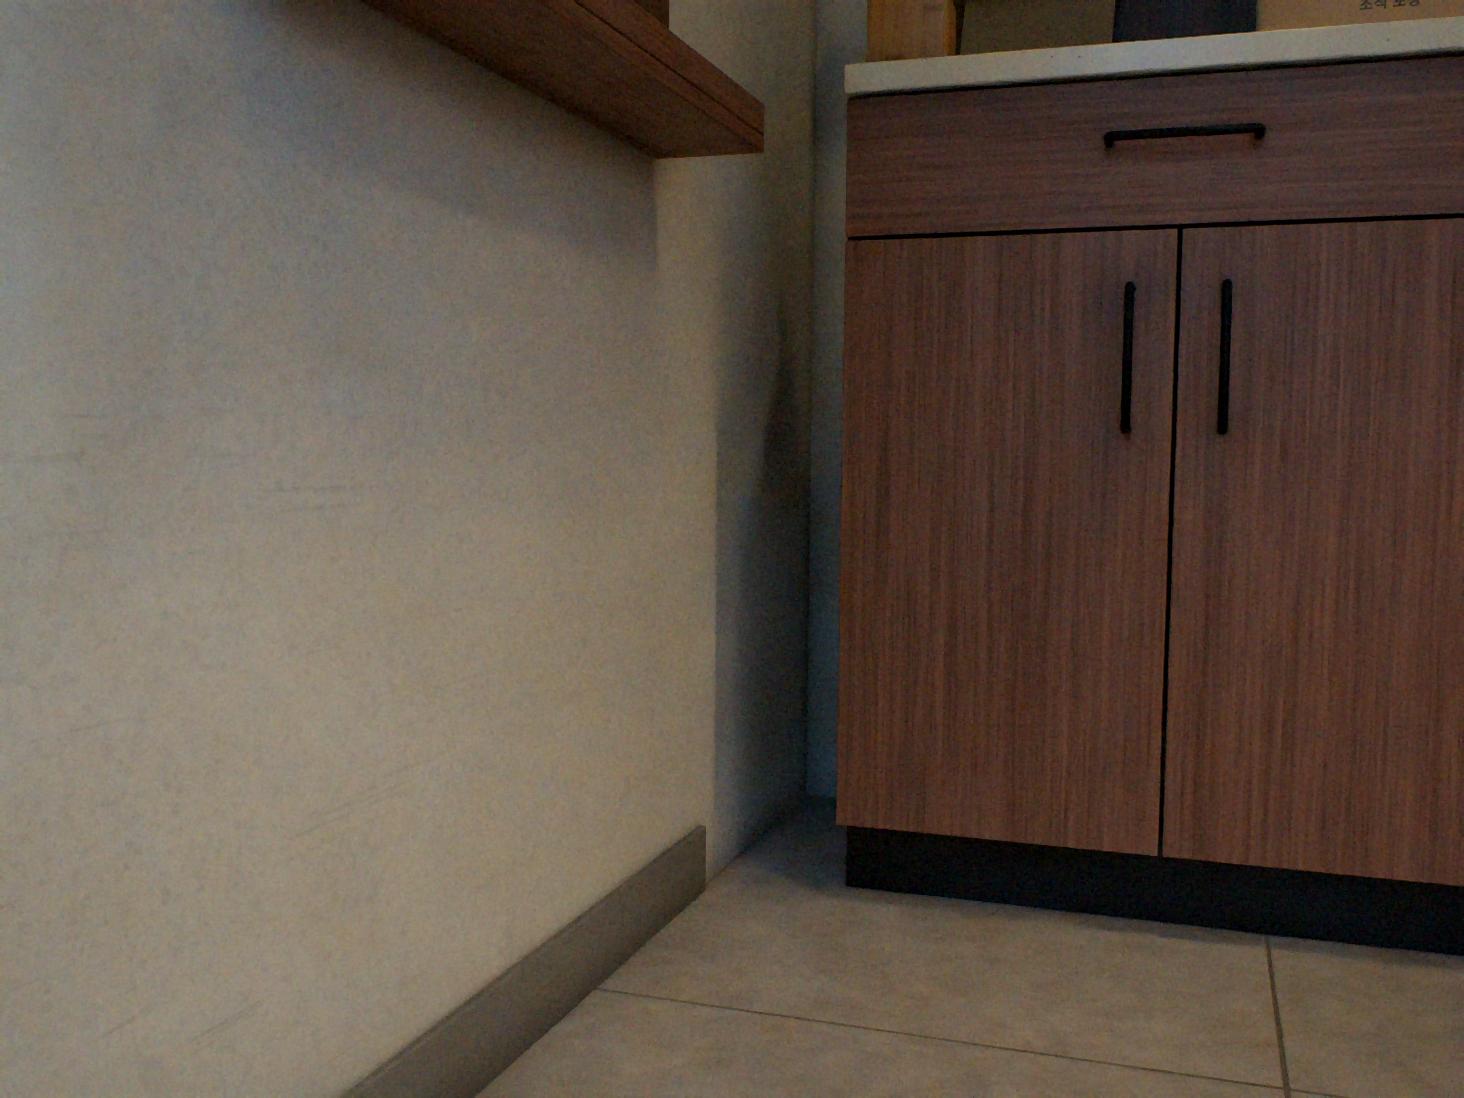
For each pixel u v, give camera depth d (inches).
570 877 48.74
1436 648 52.06
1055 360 55.76
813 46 74.86
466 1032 41.35
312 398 33.69
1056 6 70.21
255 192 31.43
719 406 62.18
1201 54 52.96
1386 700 52.72
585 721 49.52
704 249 59.65
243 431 31.30
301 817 33.82
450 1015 40.84
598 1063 44.40
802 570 76.20
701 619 60.83
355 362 35.35
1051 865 59.46
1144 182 54.25
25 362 25.44
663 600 56.40
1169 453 54.62
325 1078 35.13
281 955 33.25
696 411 59.36
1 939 25.35
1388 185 51.54
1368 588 52.67
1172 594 54.93
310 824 34.18
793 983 51.14
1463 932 54.53
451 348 39.85
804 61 73.30
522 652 44.69
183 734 29.76
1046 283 55.68
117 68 27.35
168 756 29.35
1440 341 51.34
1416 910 55.02
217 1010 31.11
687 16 56.82
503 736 43.64
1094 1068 44.40
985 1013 48.61
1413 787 52.63
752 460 67.03
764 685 70.13
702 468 60.32
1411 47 50.69
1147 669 55.43
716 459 62.03
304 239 33.19
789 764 74.99
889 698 58.85
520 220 43.59
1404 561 52.21
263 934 32.57
